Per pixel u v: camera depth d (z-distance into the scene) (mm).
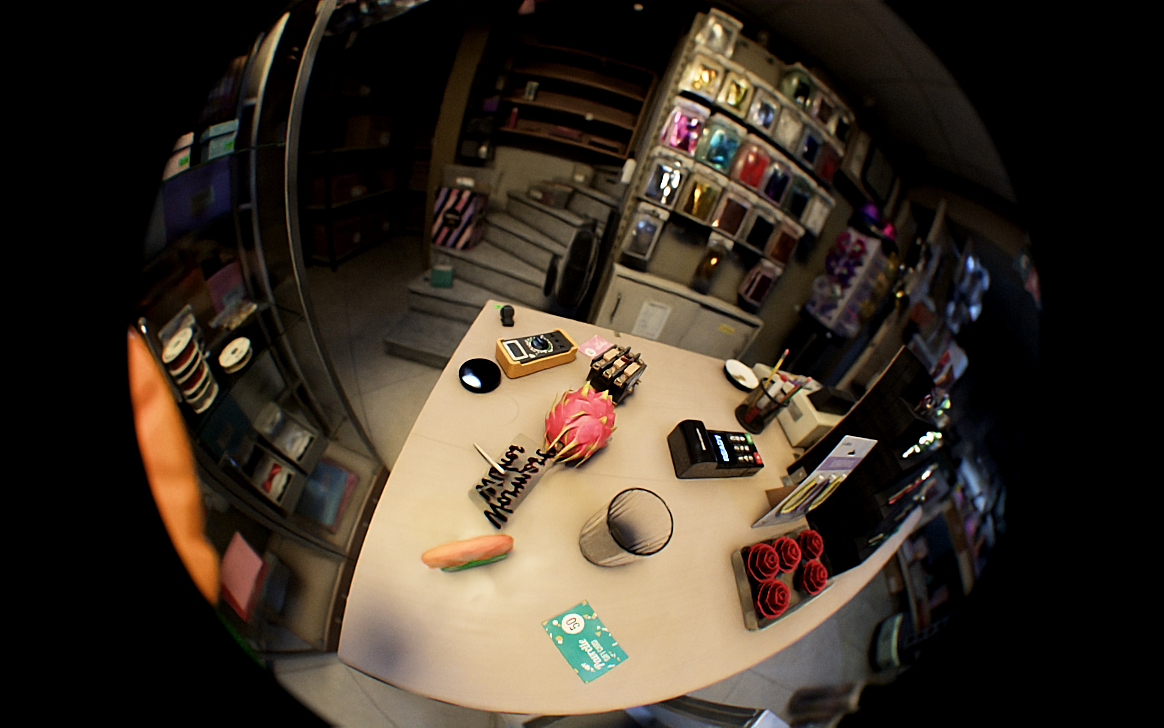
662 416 451
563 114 1532
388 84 1574
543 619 168
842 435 313
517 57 1147
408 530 195
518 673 112
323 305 1484
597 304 1413
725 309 1265
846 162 740
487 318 527
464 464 282
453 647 116
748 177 861
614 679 120
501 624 152
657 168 880
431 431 299
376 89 1464
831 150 690
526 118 1602
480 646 126
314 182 1362
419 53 1368
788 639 139
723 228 1012
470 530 223
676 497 325
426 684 70
